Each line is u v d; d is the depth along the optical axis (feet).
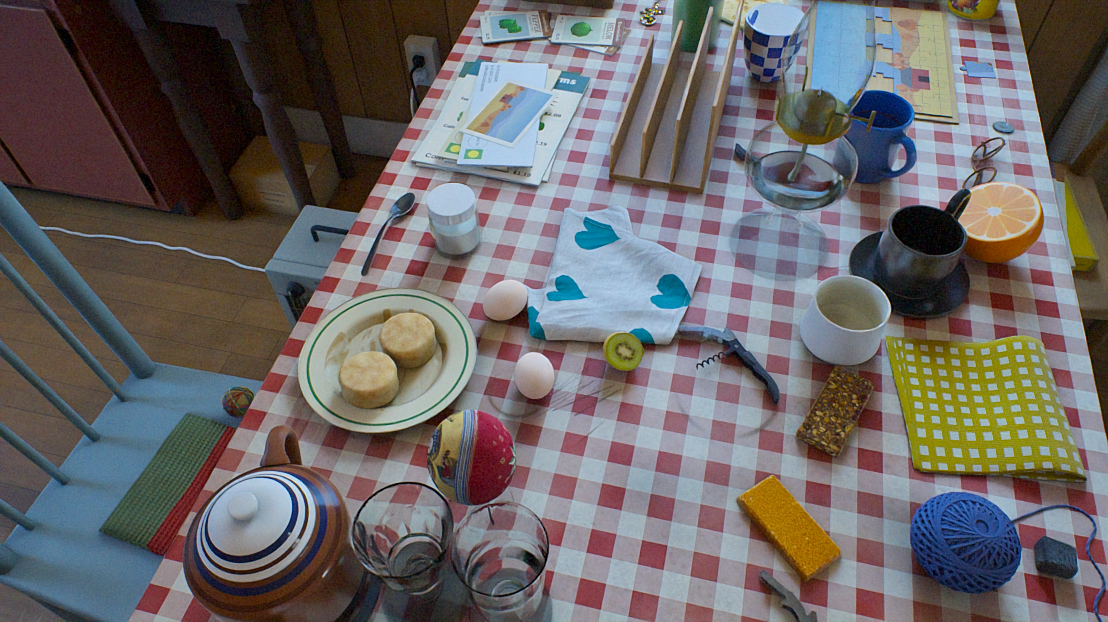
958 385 2.839
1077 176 4.953
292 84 7.158
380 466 2.726
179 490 3.741
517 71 4.035
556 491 2.648
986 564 2.241
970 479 2.631
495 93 3.921
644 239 3.364
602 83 4.065
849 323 3.005
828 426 2.715
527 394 2.792
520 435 2.786
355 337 3.061
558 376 2.938
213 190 6.800
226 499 2.070
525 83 3.963
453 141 3.726
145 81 6.226
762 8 3.916
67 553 3.599
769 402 2.841
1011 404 2.739
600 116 3.896
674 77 4.011
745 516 2.573
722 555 2.494
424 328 2.950
